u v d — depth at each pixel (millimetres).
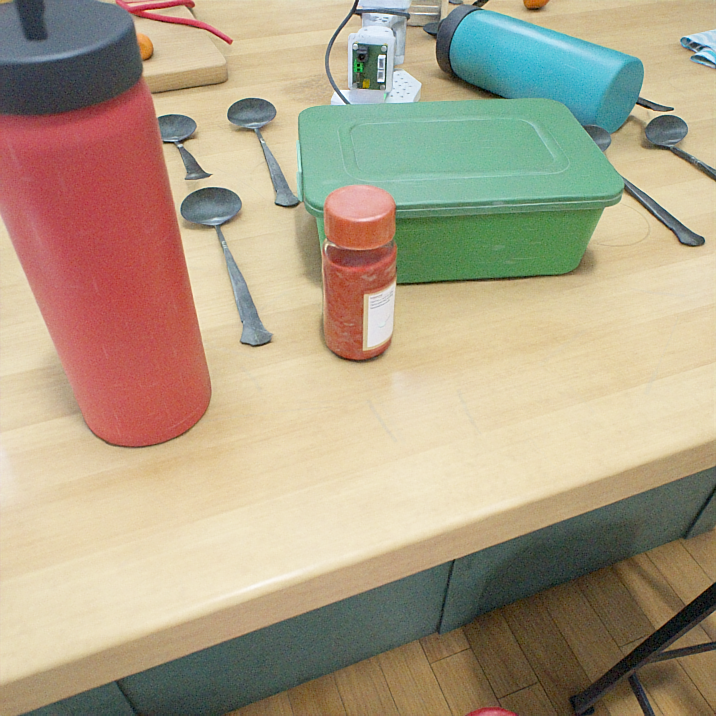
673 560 1332
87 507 344
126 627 299
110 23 255
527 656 1193
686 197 573
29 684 293
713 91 738
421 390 406
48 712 904
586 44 633
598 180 442
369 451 372
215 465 364
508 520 357
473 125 500
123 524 337
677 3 966
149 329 321
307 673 1133
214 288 477
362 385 409
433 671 1173
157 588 313
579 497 371
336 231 361
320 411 393
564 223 451
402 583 1037
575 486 361
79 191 264
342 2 956
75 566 321
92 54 239
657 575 1308
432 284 482
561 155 464
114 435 365
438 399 401
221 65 729
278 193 566
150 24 816
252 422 387
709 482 1224
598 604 1264
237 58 797
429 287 480
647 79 761
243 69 772
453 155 466
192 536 333
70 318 307
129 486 354
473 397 402
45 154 251
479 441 378
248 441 377
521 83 665
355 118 507
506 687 1154
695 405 399
